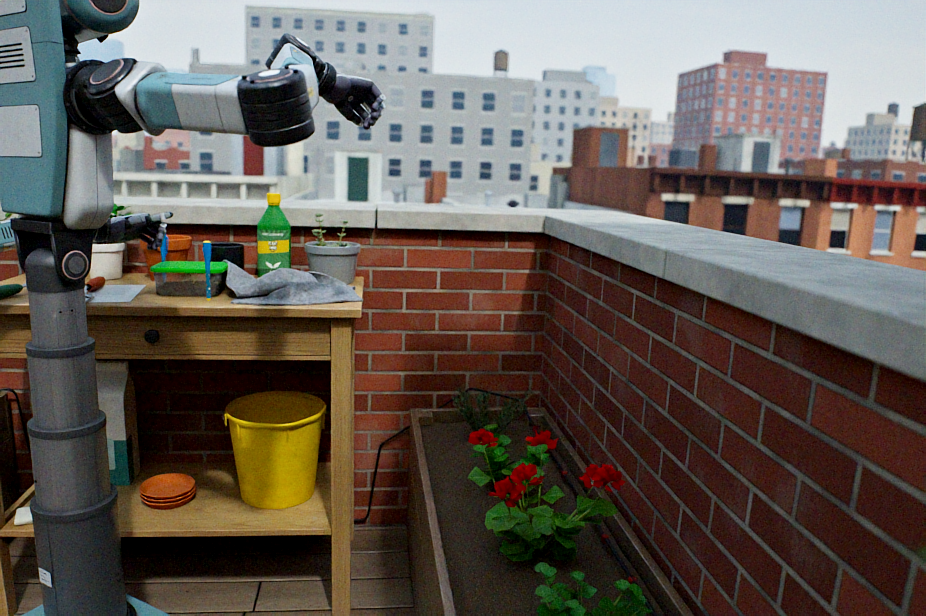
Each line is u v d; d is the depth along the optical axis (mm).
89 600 1346
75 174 1187
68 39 1212
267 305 1667
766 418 995
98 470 1340
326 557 2146
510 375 2306
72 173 1187
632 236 1499
